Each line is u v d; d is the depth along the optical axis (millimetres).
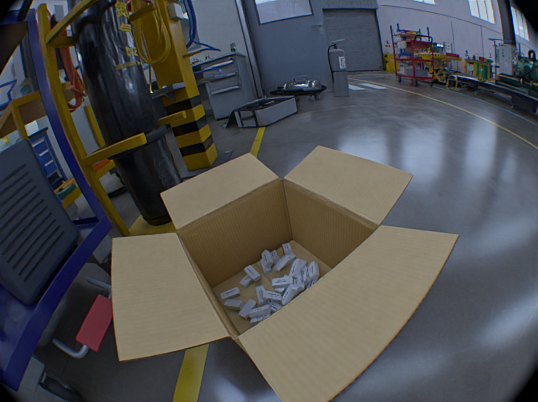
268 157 1120
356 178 380
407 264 193
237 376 311
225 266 491
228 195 449
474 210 480
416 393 201
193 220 408
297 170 476
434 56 2969
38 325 213
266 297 403
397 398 208
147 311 209
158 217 756
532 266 245
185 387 295
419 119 1279
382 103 1839
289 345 167
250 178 483
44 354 312
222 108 2359
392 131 1137
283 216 532
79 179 395
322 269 477
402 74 3259
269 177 482
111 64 462
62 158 2033
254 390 284
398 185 323
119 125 558
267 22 2375
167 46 747
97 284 380
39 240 287
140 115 590
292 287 408
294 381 128
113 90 501
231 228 459
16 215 235
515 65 1267
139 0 633
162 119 779
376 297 176
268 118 1673
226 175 493
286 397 116
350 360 127
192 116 998
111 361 336
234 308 421
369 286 194
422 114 1382
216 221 432
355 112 1636
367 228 319
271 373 143
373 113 1541
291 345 167
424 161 783
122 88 516
